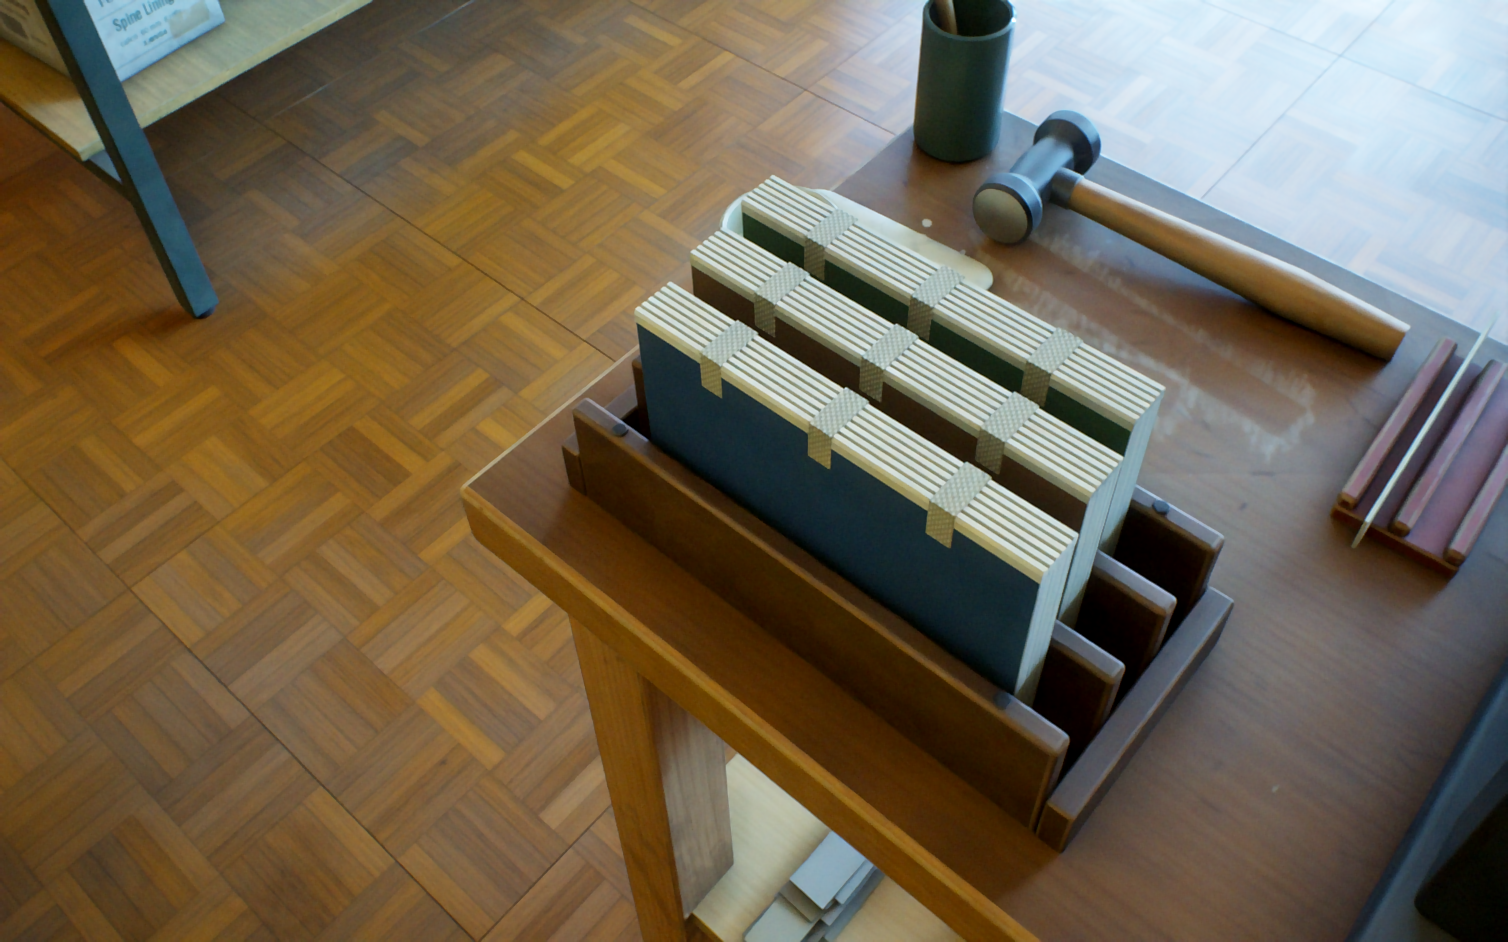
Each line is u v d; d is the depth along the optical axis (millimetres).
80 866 1335
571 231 1930
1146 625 566
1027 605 493
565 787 1372
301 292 1863
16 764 1410
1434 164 1968
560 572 665
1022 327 553
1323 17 2219
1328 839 563
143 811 1371
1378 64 2131
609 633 667
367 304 1844
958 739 562
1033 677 551
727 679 620
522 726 1419
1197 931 540
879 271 579
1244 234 806
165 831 1356
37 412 1733
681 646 632
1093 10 2252
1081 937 539
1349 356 739
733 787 1119
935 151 854
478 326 1810
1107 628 587
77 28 1495
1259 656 620
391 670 1468
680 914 1040
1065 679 556
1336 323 732
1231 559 655
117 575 1562
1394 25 2199
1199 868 556
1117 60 2158
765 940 1023
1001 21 822
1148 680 575
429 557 1564
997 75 812
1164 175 1969
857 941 1035
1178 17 2231
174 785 1388
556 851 1329
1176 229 770
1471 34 2176
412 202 1981
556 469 704
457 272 1880
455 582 1540
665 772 868
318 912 1298
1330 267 785
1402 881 510
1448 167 1962
